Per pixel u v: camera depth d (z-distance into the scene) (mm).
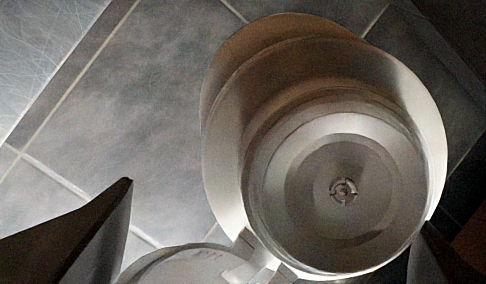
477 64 1566
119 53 1430
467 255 1718
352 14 1573
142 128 1501
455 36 1513
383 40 1622
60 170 1472
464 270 208
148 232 1589
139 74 1459
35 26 456
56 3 455
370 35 1606
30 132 1424
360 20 1585
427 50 1671
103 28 1401
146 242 1595
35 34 457
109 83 1444
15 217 1474
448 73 1714
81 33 467
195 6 1448
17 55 458
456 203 1861
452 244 1750
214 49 1494
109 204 220
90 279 205
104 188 1518
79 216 210
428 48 1670
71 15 461
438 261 213
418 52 1665
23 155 1435
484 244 1704
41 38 460
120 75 1446
